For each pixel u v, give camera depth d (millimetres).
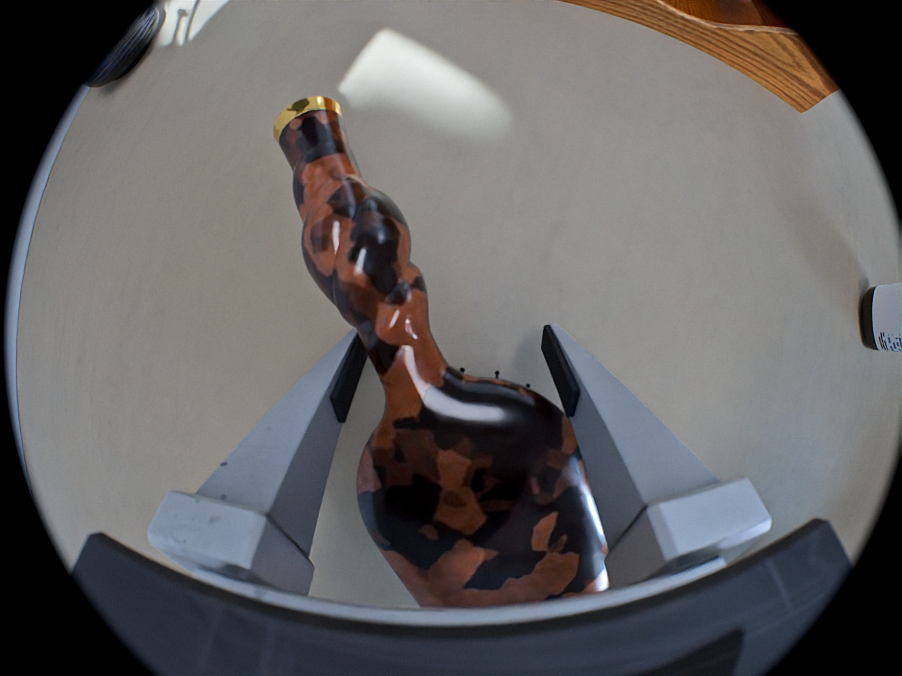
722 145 122
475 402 83
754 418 123
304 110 78
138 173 130
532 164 125
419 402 82
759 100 120
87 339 132
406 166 126
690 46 121
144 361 130
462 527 81
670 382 125
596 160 124
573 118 124
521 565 81
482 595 81
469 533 81
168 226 129
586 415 71
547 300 125
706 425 124
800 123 119
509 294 126
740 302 123
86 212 132
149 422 131
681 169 123
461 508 81
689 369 124
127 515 133
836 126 117
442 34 125
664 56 122
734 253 123
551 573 82
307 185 80
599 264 125
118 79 131
